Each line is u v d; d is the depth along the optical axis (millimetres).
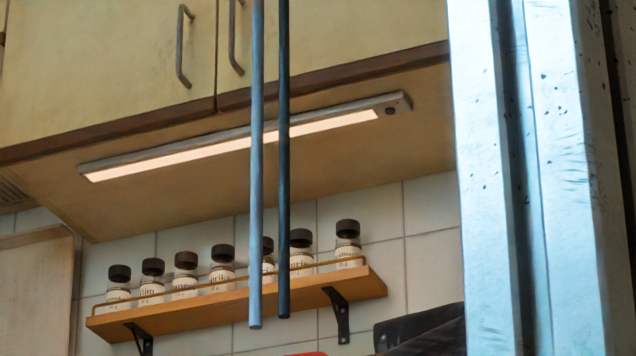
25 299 2554
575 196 350
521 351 348
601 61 372
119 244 2576
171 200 2443
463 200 374
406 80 2094
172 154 2271
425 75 2081
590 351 333
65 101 2324
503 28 389
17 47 2423
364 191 2390
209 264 2472
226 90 2185
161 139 2263
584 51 365
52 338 2494
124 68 2295
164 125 2229
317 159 2308
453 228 2289
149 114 2233
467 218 371
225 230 2485
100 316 2424
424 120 2193
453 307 1632
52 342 2490
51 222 2667
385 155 2291
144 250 2546
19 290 2568
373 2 2125
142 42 2299
